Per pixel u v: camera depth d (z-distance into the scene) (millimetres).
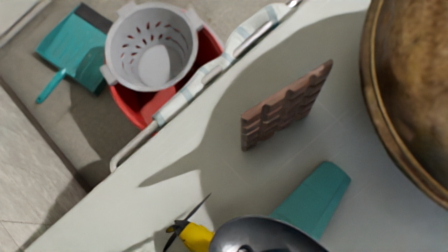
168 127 447
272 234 319
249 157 426
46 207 857
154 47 1220
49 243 455
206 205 427
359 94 414
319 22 432
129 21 1124
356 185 402
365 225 395
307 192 396
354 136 409
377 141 404
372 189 399
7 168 835
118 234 441
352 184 403
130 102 1248
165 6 1091
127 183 447
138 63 1222
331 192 396
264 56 438
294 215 387
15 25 1464
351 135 410
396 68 262
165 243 430
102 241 443
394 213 392
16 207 726
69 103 1420
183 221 397
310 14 435
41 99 1378
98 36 1430
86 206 452
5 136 987
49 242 455
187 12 1075
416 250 384
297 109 386
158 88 1062
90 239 446
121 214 444
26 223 711
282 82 430
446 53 236
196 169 435
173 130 446
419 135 258
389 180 397
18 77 1474
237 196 423
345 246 396
